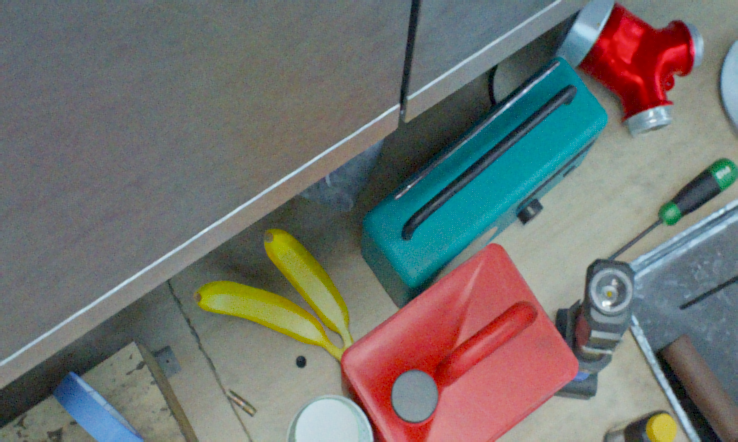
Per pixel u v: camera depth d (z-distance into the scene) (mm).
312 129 437
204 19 301
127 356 1087
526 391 986
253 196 465
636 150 1266
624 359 1211
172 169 382
